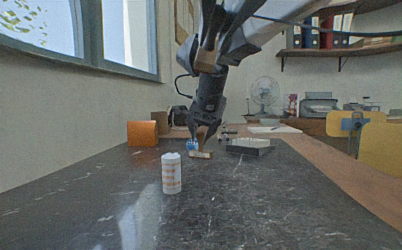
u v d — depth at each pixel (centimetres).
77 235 23.3
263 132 91.2
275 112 217.9
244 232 23.9
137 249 21.3
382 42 183.4
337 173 41.5
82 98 57.3
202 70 26.1
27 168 40.8
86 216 27.4
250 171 44.1
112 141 72.7
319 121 175.4
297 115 197.2
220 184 37.6
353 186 35.0
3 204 31.6
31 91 41.5
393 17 204.3
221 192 34.4
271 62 225.1
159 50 121.1
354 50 185.1
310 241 21.6
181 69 173.4
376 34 23.4
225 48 36.5
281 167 46.2
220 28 23.7
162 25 124.5
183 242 22.4
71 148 53.2
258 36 34.0
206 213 28.2
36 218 27.0
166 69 133.2
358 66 213.0
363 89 215.9
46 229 24.5
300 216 26.6
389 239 22.5
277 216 27.0
